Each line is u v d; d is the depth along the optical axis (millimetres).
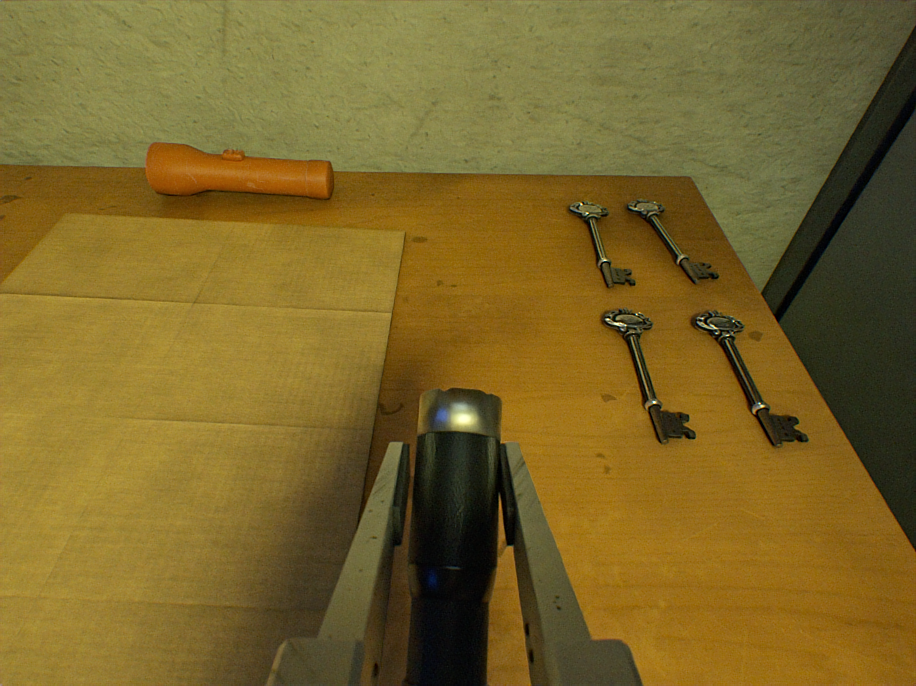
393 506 142
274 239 479
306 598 280
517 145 567
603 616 283
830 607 289
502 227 509
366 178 559
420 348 404
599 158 579
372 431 349
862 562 306
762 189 609
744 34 497
